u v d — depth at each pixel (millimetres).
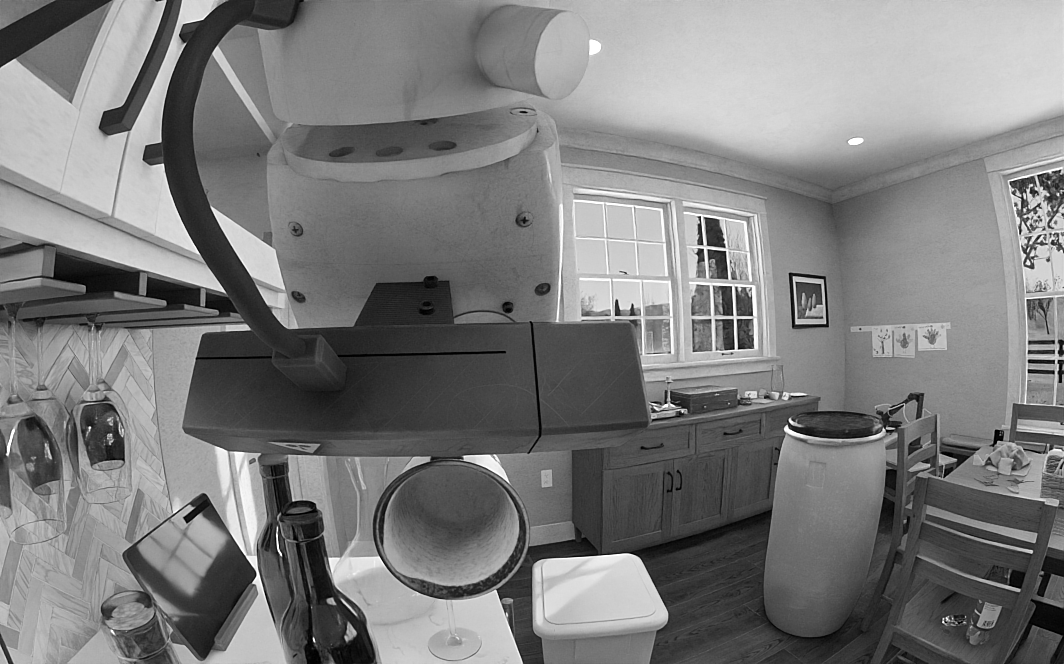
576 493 2457
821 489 1244
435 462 199
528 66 64
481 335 102
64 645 216
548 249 123
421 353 98
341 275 117
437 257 116
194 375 89
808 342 3128
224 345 93
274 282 557
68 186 139
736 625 1442
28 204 118
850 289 3189
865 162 2488
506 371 99
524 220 140
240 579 498
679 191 2763
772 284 2989
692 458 2224
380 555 193
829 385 3213
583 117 2347
